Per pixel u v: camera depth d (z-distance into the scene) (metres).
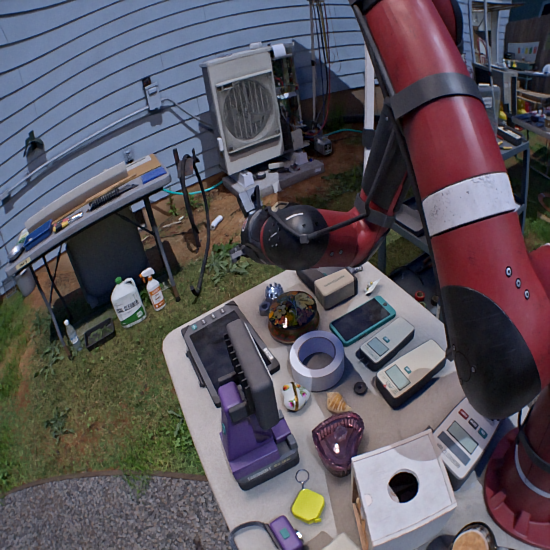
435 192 0.291
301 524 0.515
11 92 2.250
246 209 0.728
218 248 2.679
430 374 0.650
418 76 0.272
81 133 2.890
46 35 2.214
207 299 2.292
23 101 2.356
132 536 1.196
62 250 3.251
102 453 1.527
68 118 2.742
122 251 2.526
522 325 0.240
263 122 3.514
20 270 1.642
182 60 3.090
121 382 1.879
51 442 1.584
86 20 2.354
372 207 0.582
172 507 1.303
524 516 0.370
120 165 1.935
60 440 1.596
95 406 1.766
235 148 3.201
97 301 2.514
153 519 1.263
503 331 0.249
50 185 2.908
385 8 0.282
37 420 1.695
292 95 3.250
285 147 3.520
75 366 2.032
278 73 3.155
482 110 0.256
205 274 2.513
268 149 3.366
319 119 4.157
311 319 0.809
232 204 3.287
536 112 2.327
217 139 3.108
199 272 2.546
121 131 3.111
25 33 2.116
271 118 3.263
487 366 0.263
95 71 2.679
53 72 2.419
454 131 0.258
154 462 1.461
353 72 4.052
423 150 0.288
